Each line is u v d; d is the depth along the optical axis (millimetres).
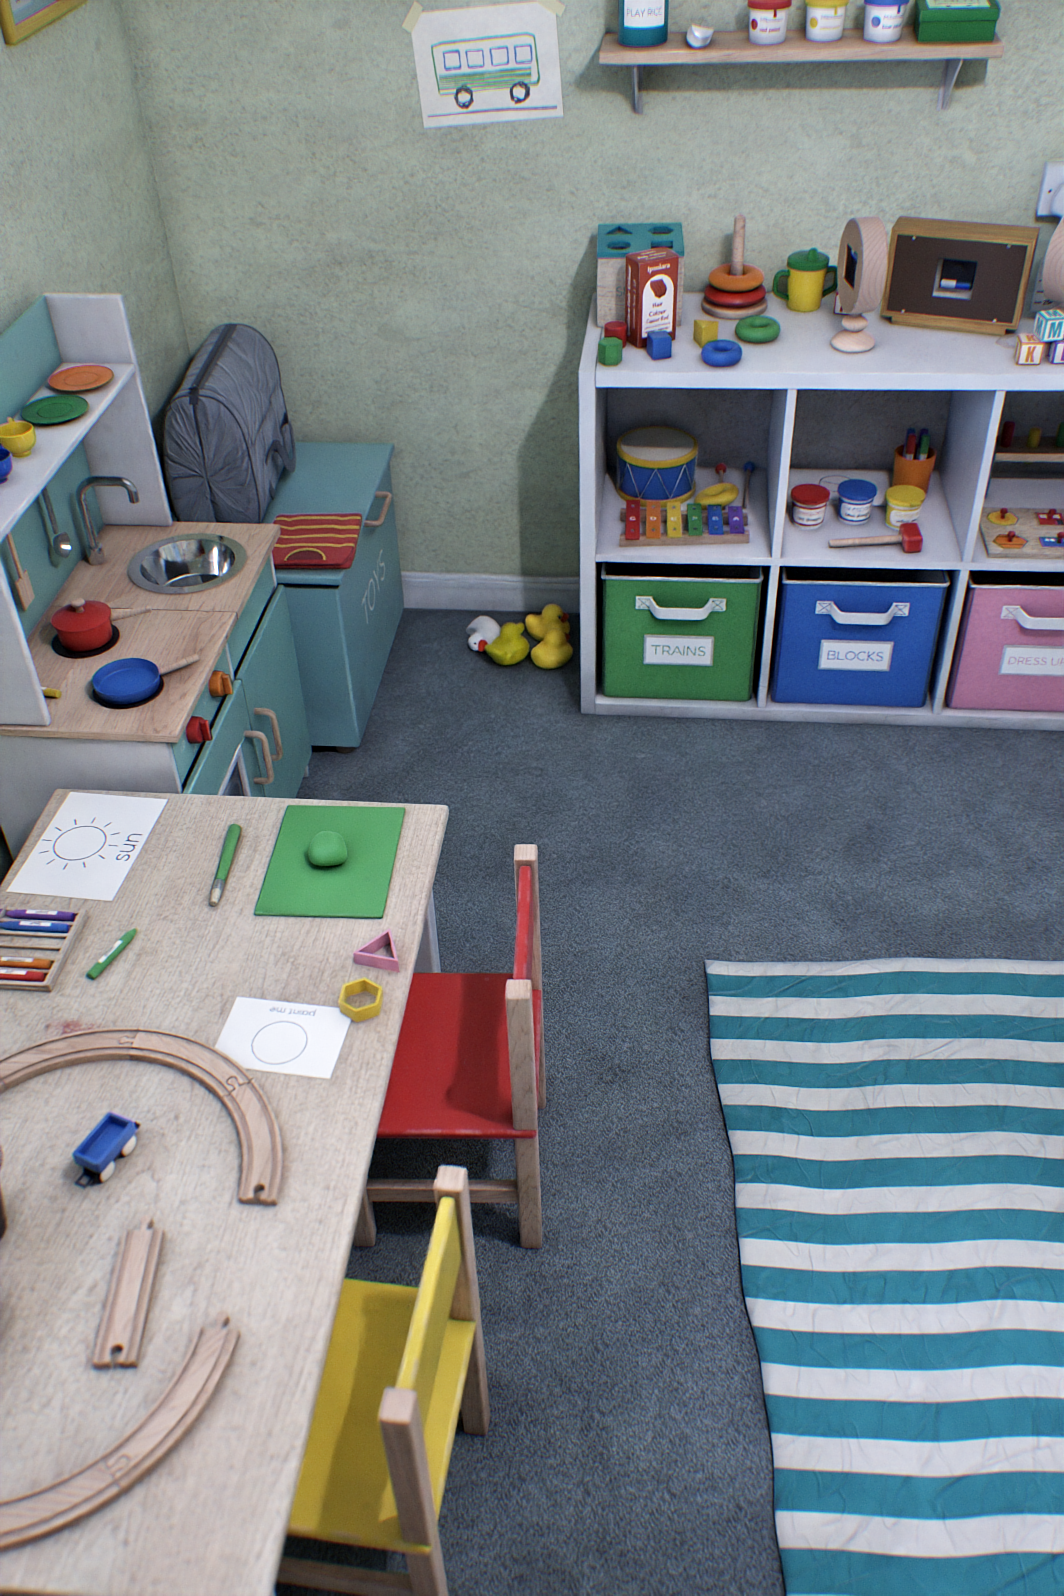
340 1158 1510
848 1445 1715
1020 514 2709
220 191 2706
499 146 2599
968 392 2616
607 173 2609
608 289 2542
